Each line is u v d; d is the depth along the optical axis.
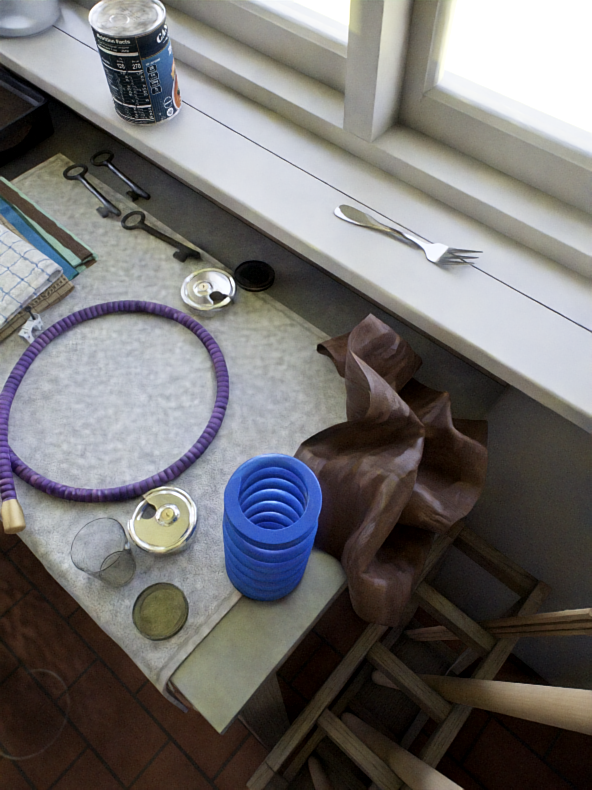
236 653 0.583
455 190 0.717
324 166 0.779
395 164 0.753
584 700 0.423
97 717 1.329
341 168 0.776
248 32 0.852
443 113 0.727
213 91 0.863
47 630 1.422
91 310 0.778
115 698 1.346
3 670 1.381
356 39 0.676
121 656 1.389
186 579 0.616
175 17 0.909
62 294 0.796
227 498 0.474
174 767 1.279
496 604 1.259
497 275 0.680
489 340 0.635
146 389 0.732
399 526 0.640
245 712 0.669
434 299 0.665
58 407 0.722
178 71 0.889
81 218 0.882
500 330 0.642
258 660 0.580
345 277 0.705
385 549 0.618
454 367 0.743
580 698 0.430
